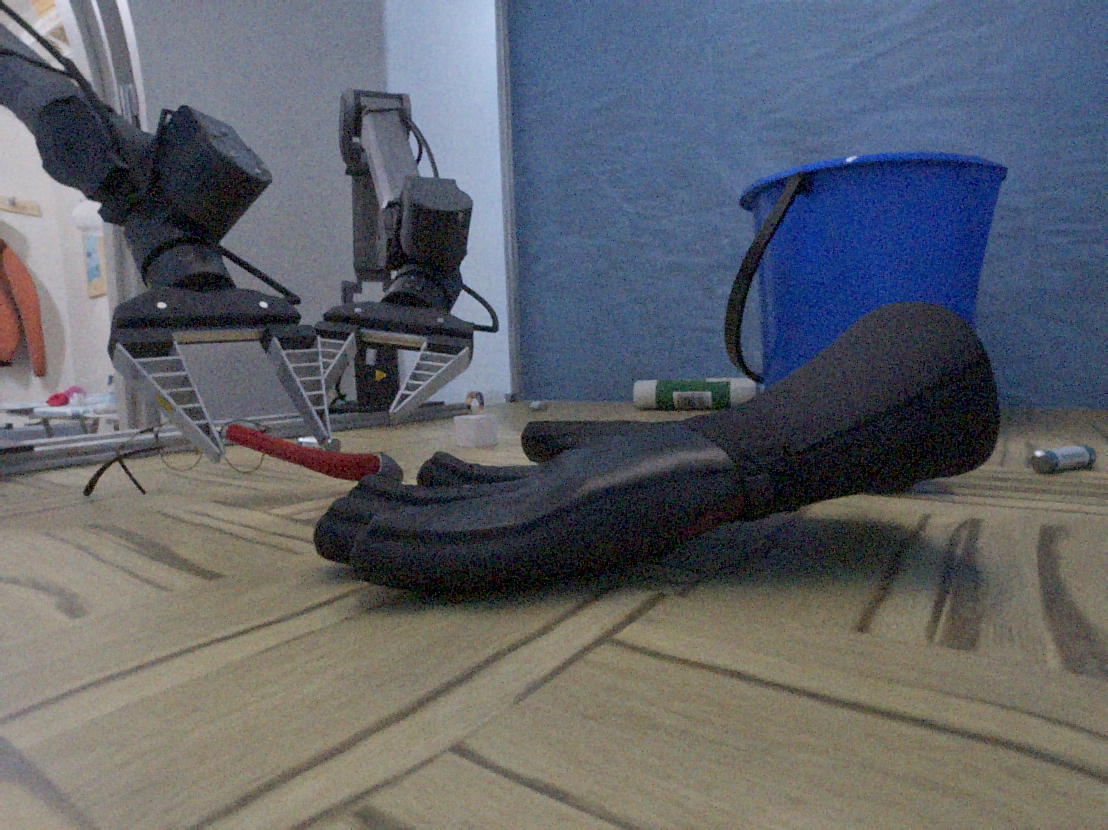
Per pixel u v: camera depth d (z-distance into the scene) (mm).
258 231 1048
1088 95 768
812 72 939
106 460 630
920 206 597
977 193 611
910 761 129
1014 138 801
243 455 643
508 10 1253
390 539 225
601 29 1136
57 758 142
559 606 223
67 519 377
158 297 413
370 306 553
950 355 225
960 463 232
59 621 219
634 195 1140
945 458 227
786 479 231
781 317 691
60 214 3038
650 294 1145
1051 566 238
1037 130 789
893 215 602
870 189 604
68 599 240
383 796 126
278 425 783
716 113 1035
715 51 1022
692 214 1077
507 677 174
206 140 426
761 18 974
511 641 197
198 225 460
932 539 281
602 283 1193
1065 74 775
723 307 1066
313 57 1091
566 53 1182
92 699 165
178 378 395
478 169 1368
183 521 367
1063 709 146
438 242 564
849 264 624
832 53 920
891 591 224
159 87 924
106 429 2964
